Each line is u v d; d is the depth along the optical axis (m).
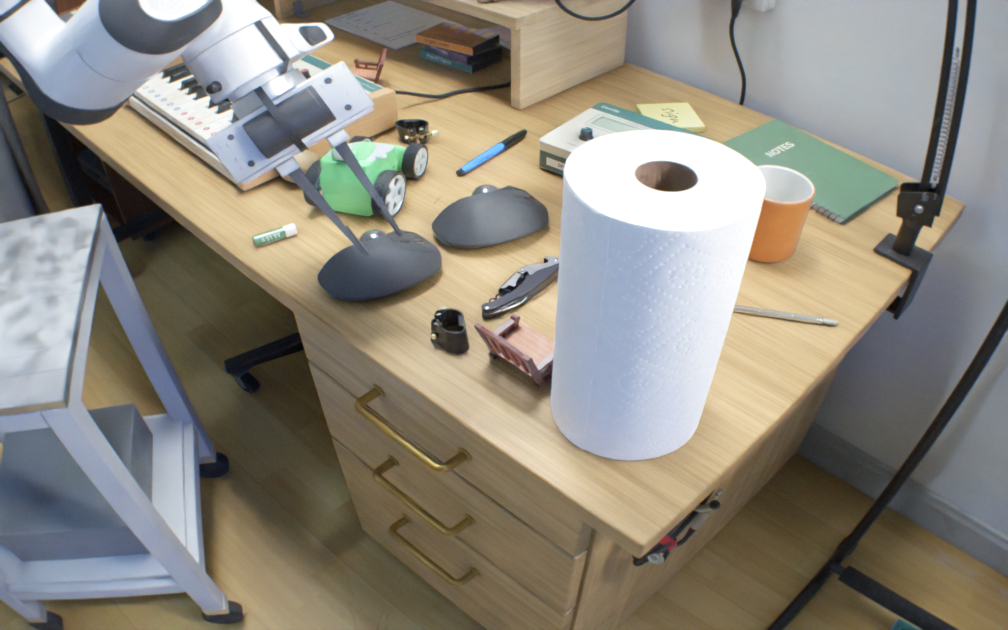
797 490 1.472
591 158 0.553
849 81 1.038
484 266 0.883
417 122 1.078
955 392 1.012
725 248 0.512
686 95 1.188
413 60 1.285
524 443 0.701
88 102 0.608
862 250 0.902
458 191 0.992
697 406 0.658
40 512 1.075
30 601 1.131
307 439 1.586
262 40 0.641
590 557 0.802
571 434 0.693
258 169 0.683
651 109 1.132
